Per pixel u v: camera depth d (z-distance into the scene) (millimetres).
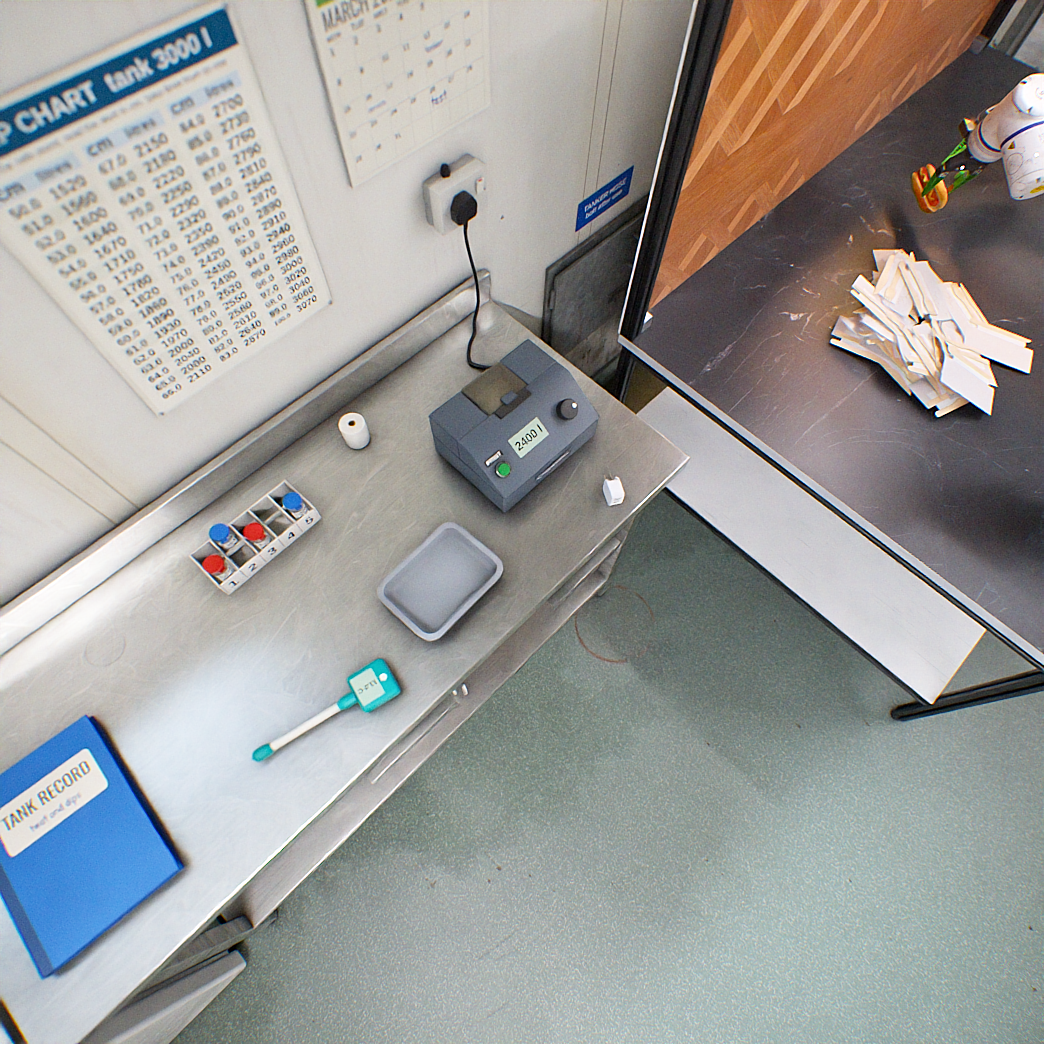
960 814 1868
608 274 1820
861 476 1517
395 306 1286
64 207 740
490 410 1207
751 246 1815
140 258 843
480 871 1778
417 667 1110
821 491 1514
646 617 2088
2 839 969
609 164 1497
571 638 2054
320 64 848
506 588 1173
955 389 1541
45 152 692
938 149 2006
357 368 1273
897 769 1914
